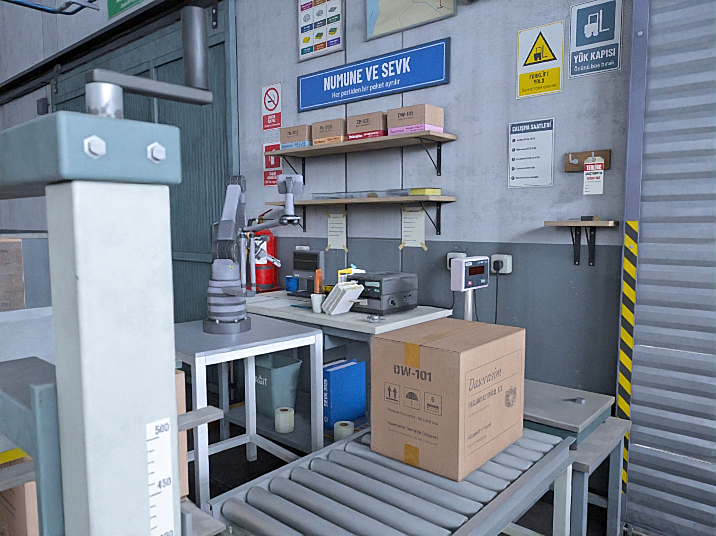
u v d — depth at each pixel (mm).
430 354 1430
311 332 2270
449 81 2634
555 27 2288
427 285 2820
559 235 2344
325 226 3282
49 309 808
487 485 1420
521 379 1666
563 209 2325
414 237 2851
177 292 4298
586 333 2299
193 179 4021
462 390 1389
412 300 2653
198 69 497
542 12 2322
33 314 792
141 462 457
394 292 2537
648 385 2098
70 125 394
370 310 2528
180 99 492
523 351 1665
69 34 5498
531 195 2414
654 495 2101
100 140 410
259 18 3543
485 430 1502
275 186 3557
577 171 2274
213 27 3671
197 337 2172
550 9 2299
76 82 5187
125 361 442
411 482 1413
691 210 1972
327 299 2527
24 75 6172
